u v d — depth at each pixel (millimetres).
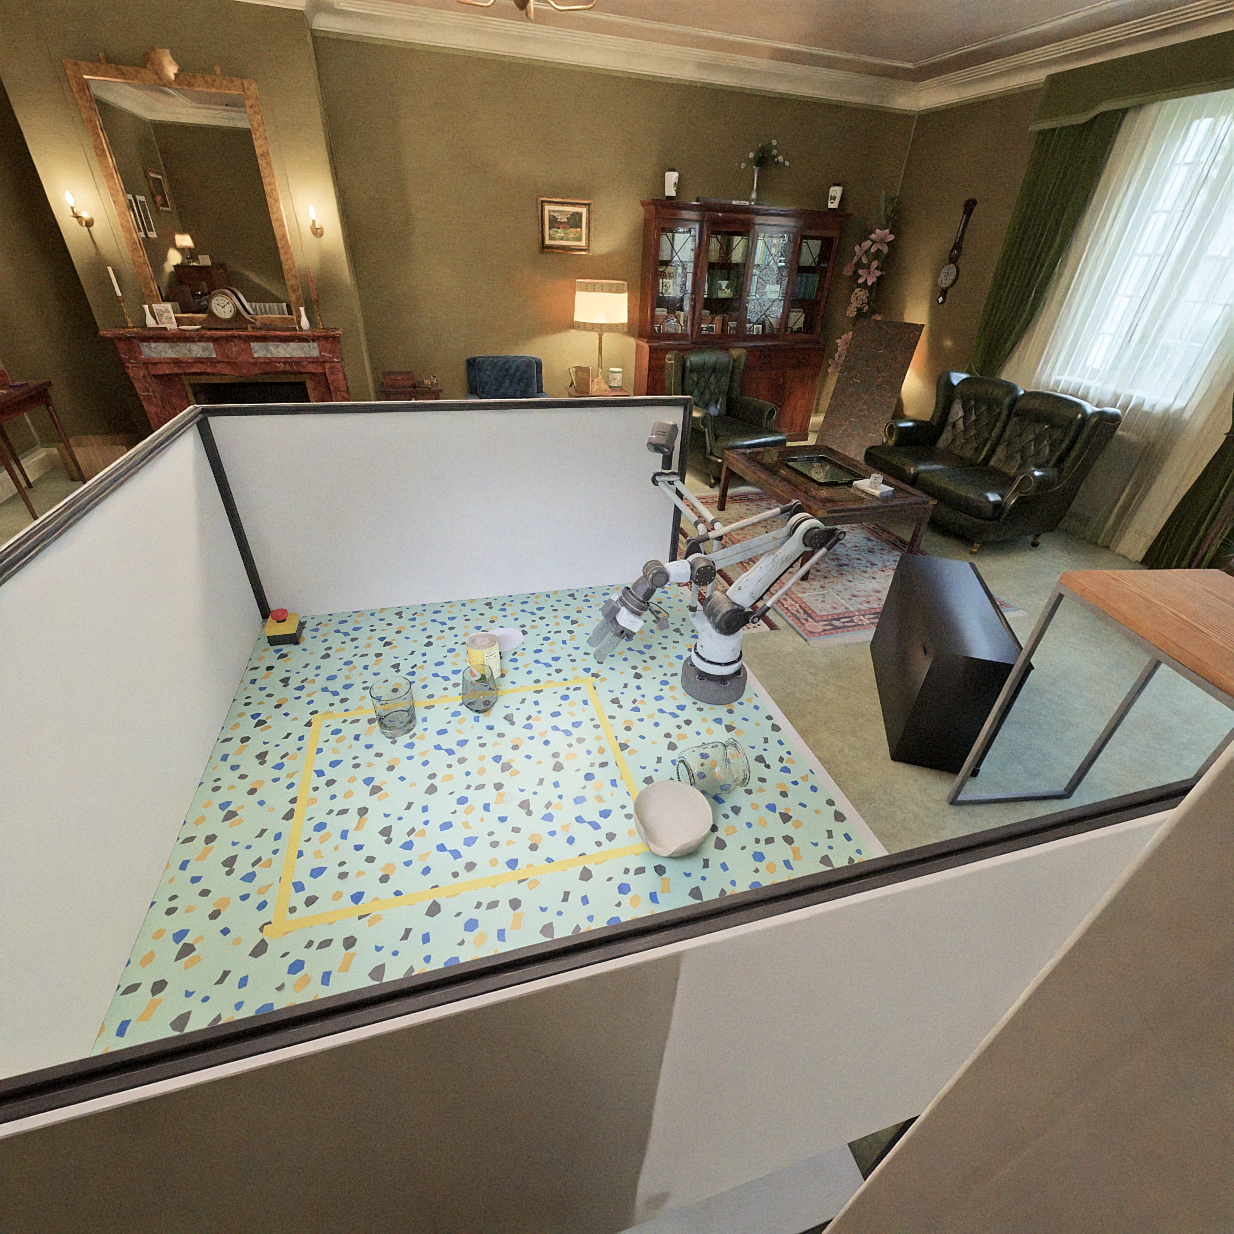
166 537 1108
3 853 656
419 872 988
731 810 1124
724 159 5057
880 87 4971
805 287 5678
